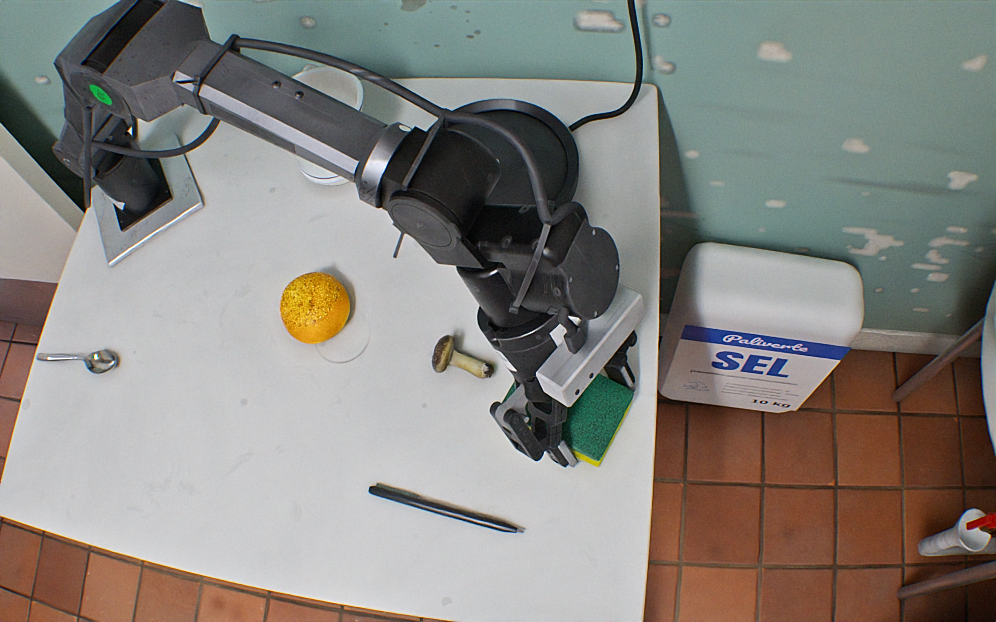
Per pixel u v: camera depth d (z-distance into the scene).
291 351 0.696
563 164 0.733
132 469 0.662
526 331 0.494
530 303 0.455
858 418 1.321
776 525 1.259
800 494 1.277
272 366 0.692
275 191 0.783
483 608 0.575
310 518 0.624
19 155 0.904
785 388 1.196
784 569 1.222
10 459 0.682
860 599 1.173
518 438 0.542
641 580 0.570
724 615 1.203
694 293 1.011
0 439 1.524
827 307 0.969
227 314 0.723
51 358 0.725
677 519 1.291
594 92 0.791
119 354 0.720
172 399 0.689
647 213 0.716
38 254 1.187
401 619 1.270
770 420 1.346
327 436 0.655
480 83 0.815
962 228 0.944
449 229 0.421
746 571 1.232
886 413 1.316
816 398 1.351
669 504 1.305
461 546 0.600
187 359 0.706
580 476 0.614
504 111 0.775
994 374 0.709
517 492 0.614
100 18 0.465
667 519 1.293
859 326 0.968
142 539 0.630
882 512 1.235
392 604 0.584
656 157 0.744
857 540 1.221
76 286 0.767
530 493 0.613
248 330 0.712
